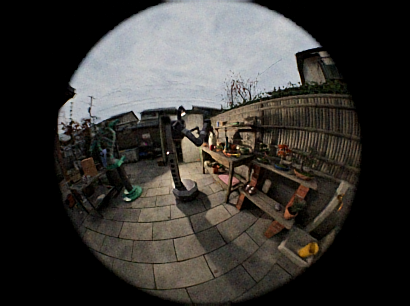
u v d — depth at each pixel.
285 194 0.643
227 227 0.654
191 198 1.109
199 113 2.656
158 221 0.653
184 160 2.885
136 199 0.906
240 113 1.384
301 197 0.284
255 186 0.882
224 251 0.346
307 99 0.266
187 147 2.793
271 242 0.275
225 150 1.254
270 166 0.686
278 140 0.798
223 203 1.086
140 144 3.071
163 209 0.887
